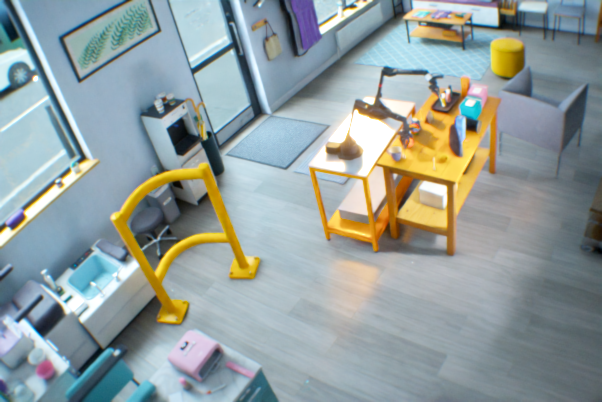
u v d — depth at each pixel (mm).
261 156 5269
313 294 3663
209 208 4769
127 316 3726
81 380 2405
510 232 3665
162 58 4429
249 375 2332
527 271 3331
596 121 4514
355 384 2998
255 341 3437
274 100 5983
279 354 3308
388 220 3916
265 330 3496
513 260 3446
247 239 4300
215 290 3908
